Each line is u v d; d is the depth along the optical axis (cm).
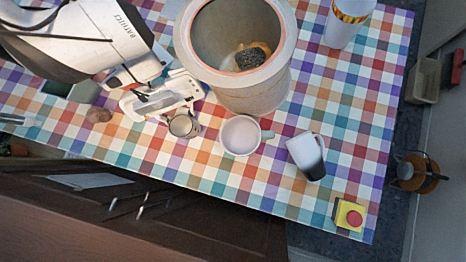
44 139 55.6
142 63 38.5
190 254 39.4
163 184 84.5
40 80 59.1
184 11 36.5
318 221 51.8
